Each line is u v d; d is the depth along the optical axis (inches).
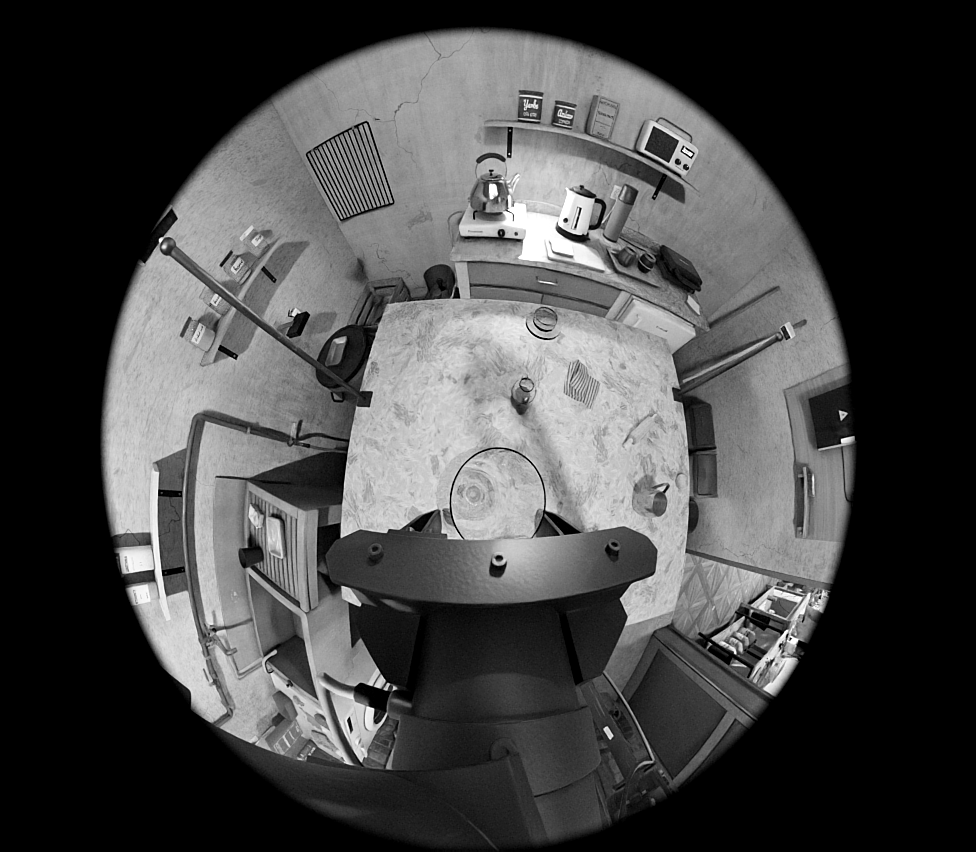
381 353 28.29
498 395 26.08
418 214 30.76
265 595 20.84
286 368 29.51
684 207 13.76
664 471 23.03
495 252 25.31
